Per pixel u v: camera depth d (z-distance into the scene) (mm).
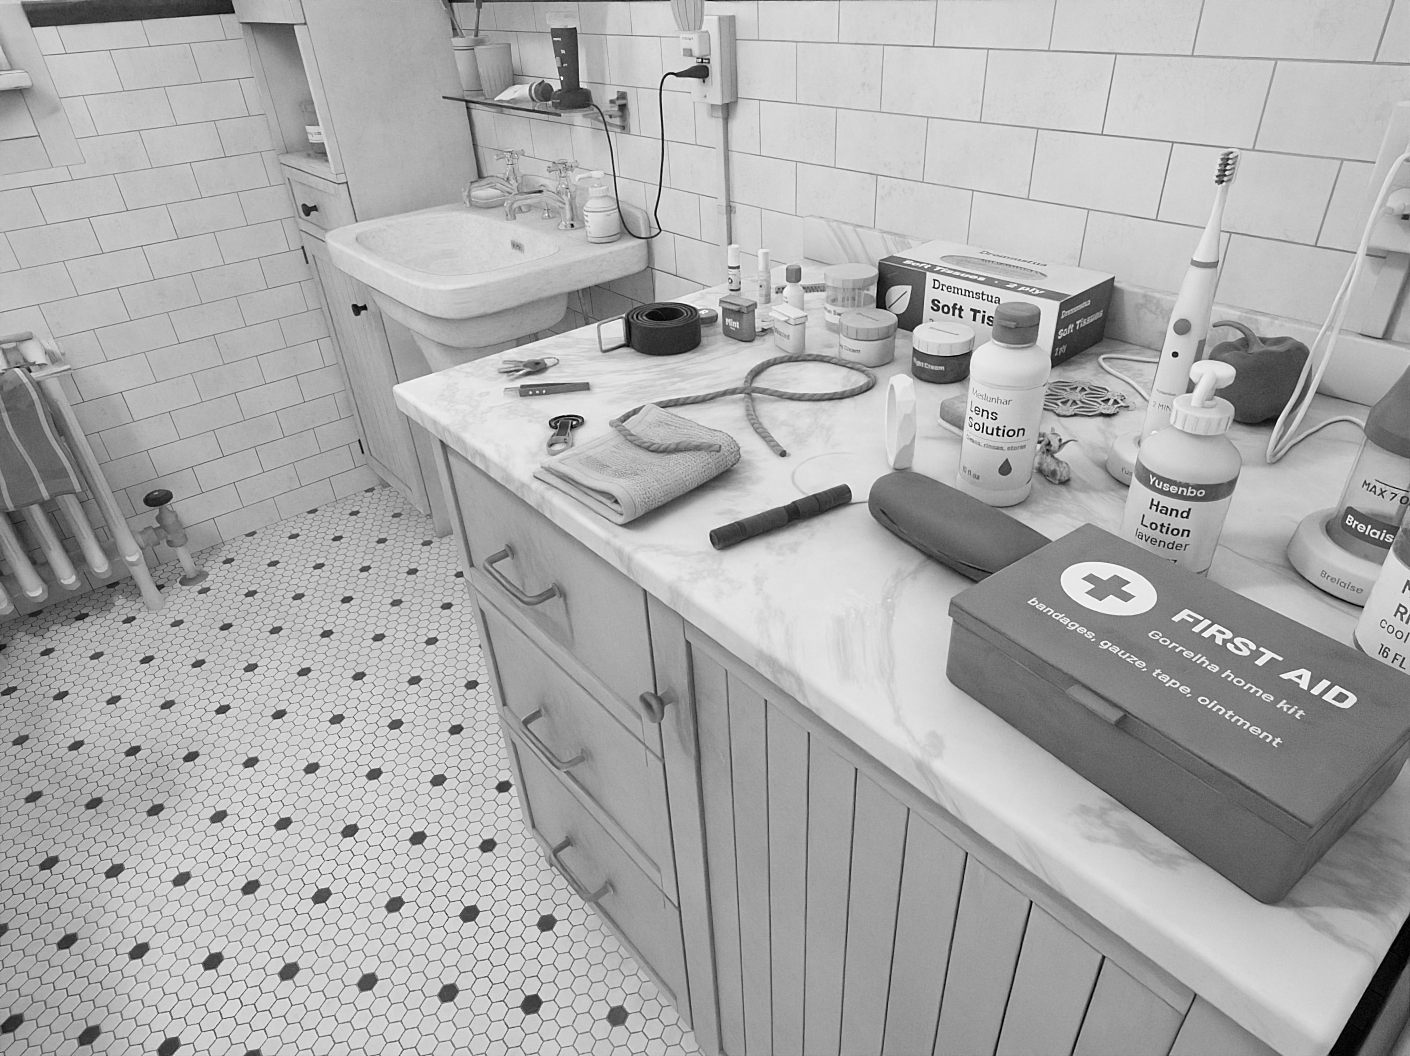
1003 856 508
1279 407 781
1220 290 900
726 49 1268
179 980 1311
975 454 690
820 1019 806
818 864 696
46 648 1993
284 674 1881
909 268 1002
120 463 2110
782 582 634
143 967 1331
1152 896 414
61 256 1884
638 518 716
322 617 2043
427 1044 1216
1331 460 743
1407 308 786
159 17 1834
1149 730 424
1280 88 797
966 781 476
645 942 1138
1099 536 556
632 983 1275
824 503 703
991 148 1034
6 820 1581
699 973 1004
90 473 1900
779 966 832
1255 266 867
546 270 1481
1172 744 416
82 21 1759
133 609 2103
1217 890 415
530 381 965
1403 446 540
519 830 1511
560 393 934
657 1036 1211
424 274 1469
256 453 2305
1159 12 847
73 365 1973
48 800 1616
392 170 1871
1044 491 722
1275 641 466
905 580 629
